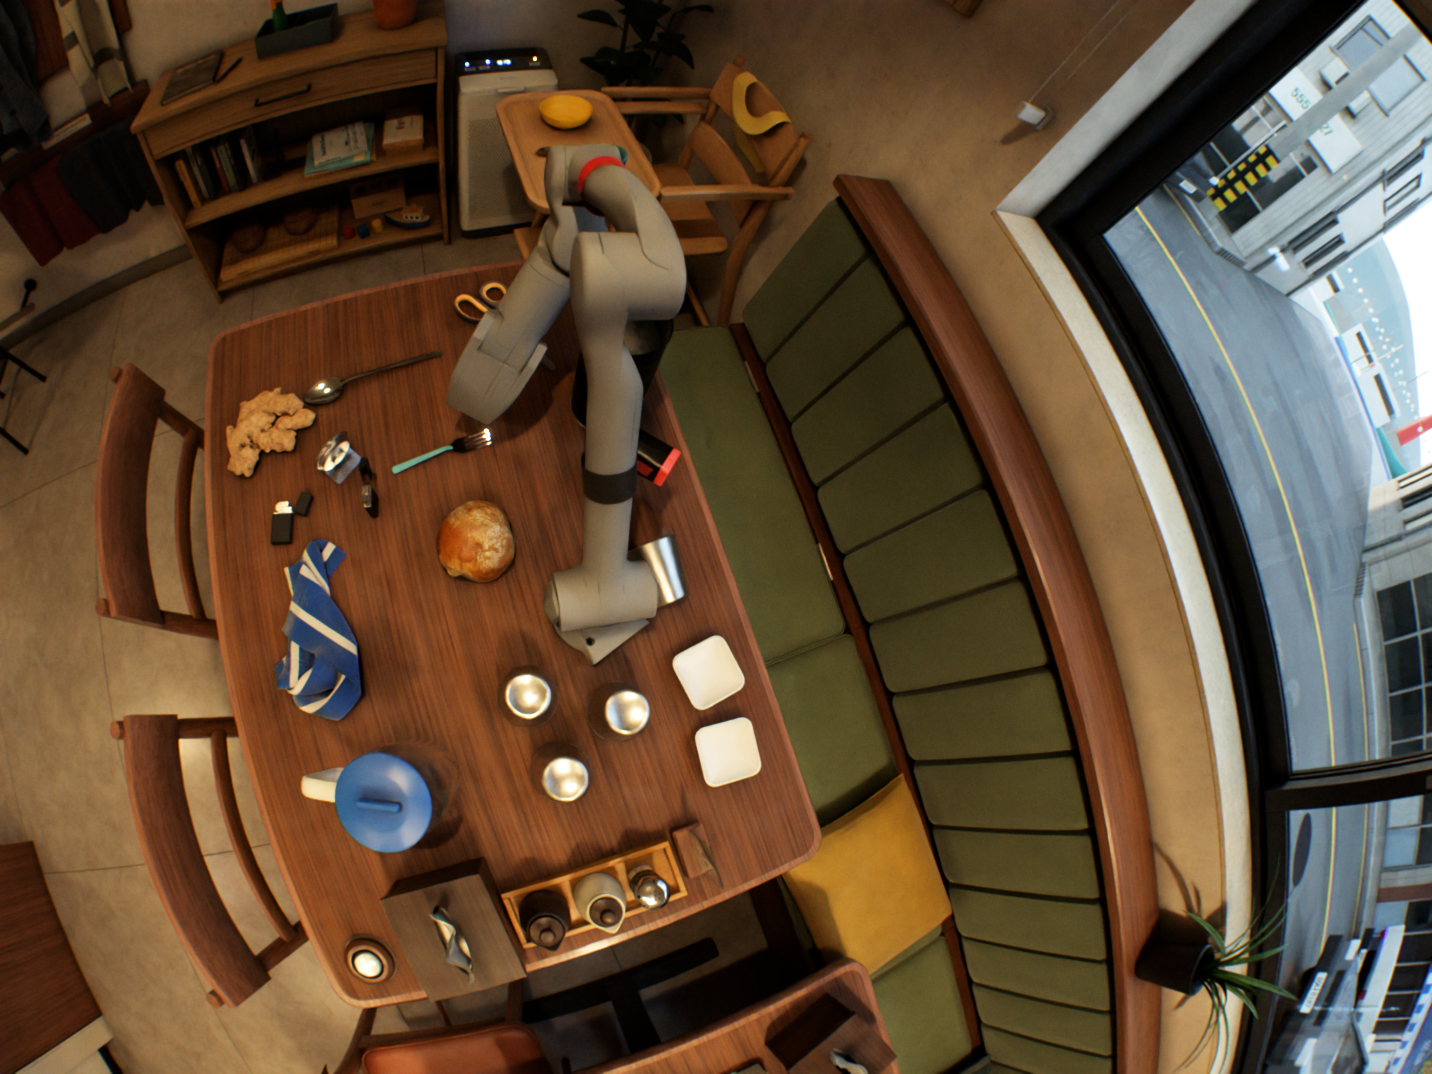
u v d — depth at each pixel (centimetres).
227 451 62.5
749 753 71.5
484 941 49.9
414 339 75.0
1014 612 79.8
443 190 139.5
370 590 64.6
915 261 83.4
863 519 105.1
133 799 41.9
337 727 58.9
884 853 91.8
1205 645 60.9
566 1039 109.9
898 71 76.3
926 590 94.9
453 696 64.3
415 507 69.0
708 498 112.7
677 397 117.2
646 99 130.5
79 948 66.4
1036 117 56.2
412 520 68.5
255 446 62.5
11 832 66.9
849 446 104.1
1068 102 52.5
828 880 88.8
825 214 93.9
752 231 117.2
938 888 94.3
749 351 127.2
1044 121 56.9
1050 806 76.6
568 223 50.5
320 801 55.6
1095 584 75.5
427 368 74.4
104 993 64.5
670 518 78.6
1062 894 74.8
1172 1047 54.2
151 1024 68.5
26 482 96.8
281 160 113.6
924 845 95.3
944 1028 93.6
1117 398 67.7
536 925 51.9
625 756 68.2
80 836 80.5
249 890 97.8
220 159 94.3
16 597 88.6
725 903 132.5
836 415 104.9
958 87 67.5
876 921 87.4
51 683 89.0
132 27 47.1
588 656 68.6
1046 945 76.6
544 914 52.9
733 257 125.1
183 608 111.7
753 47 107.3
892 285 87.2
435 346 75.6
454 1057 68.4
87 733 91.0
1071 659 70.0
